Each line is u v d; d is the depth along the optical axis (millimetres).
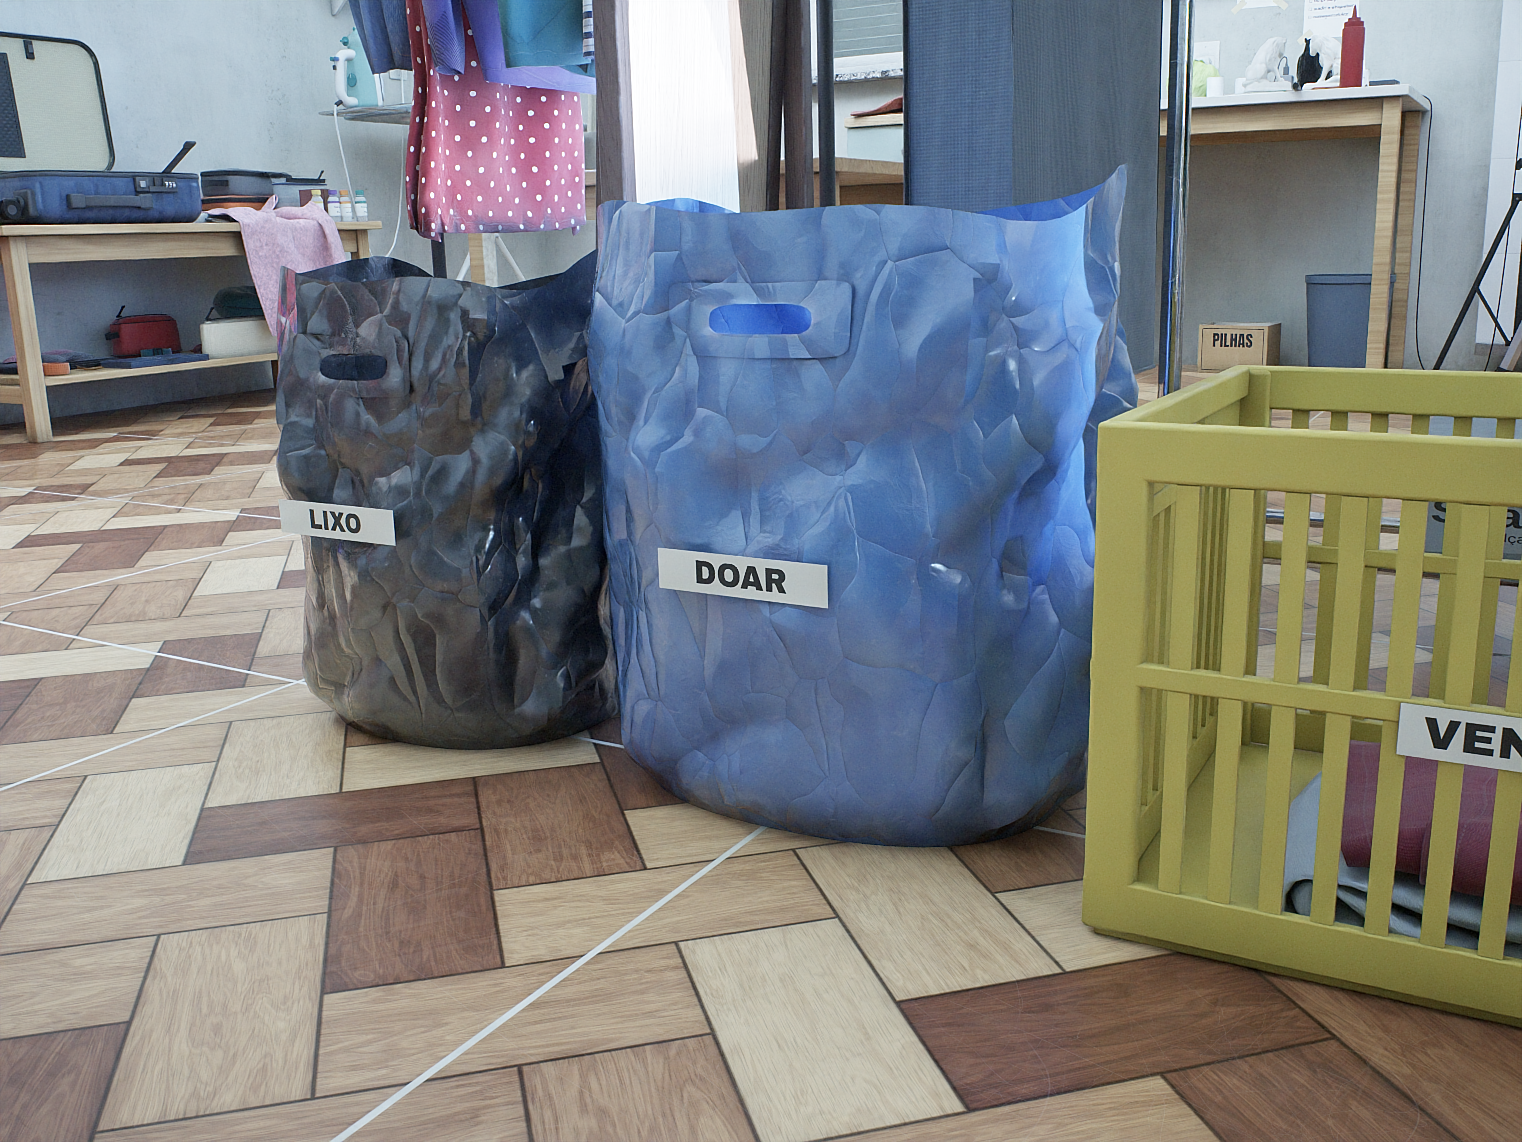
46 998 779
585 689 1162
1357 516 692
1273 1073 680
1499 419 959
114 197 3243
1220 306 4191
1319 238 4006
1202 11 4031
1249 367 1033
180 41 3935
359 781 1092
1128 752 781
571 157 2503
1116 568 761
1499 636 1389
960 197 1284
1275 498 2131
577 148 2510
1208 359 4011
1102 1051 704
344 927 856
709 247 909
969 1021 735
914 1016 741
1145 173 1625
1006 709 909
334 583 1136
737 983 780
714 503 936
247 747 1174
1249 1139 631
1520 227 3627
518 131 2401
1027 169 1283
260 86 4192
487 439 1075
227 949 831
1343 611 705
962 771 905
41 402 3185
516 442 1072
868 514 873
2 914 881
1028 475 865
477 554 1085
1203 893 852
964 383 838
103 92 3625
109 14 3735
